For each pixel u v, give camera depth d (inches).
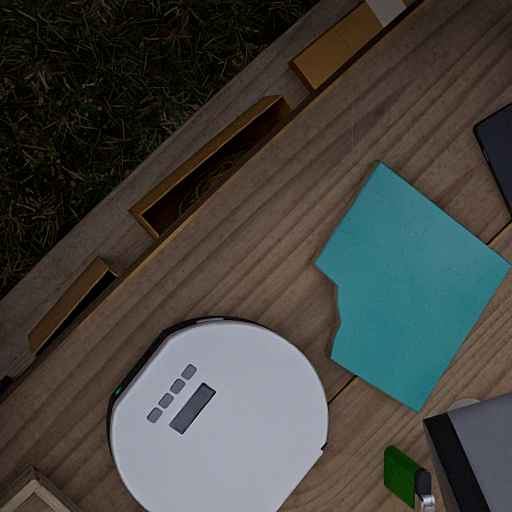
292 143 20.53
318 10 42.94
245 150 43.61
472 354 24.65
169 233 20.27
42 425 20.11
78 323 19.98
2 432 19.74
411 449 24.78
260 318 21.62
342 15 43.54
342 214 21.51
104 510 21.44
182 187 42.86
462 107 22.10
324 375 22.88
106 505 21.42
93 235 41.89
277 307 21.72
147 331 20.50
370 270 22.10
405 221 22.08
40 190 48.28
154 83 49.05
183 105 50.18
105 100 48.20
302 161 20.78
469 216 23.21
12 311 41.34
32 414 19.92
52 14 45.44
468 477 2.04
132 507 21.74
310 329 22.30
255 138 43.62
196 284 20.65
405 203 21.92
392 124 21.45
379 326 22.72
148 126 49.72
